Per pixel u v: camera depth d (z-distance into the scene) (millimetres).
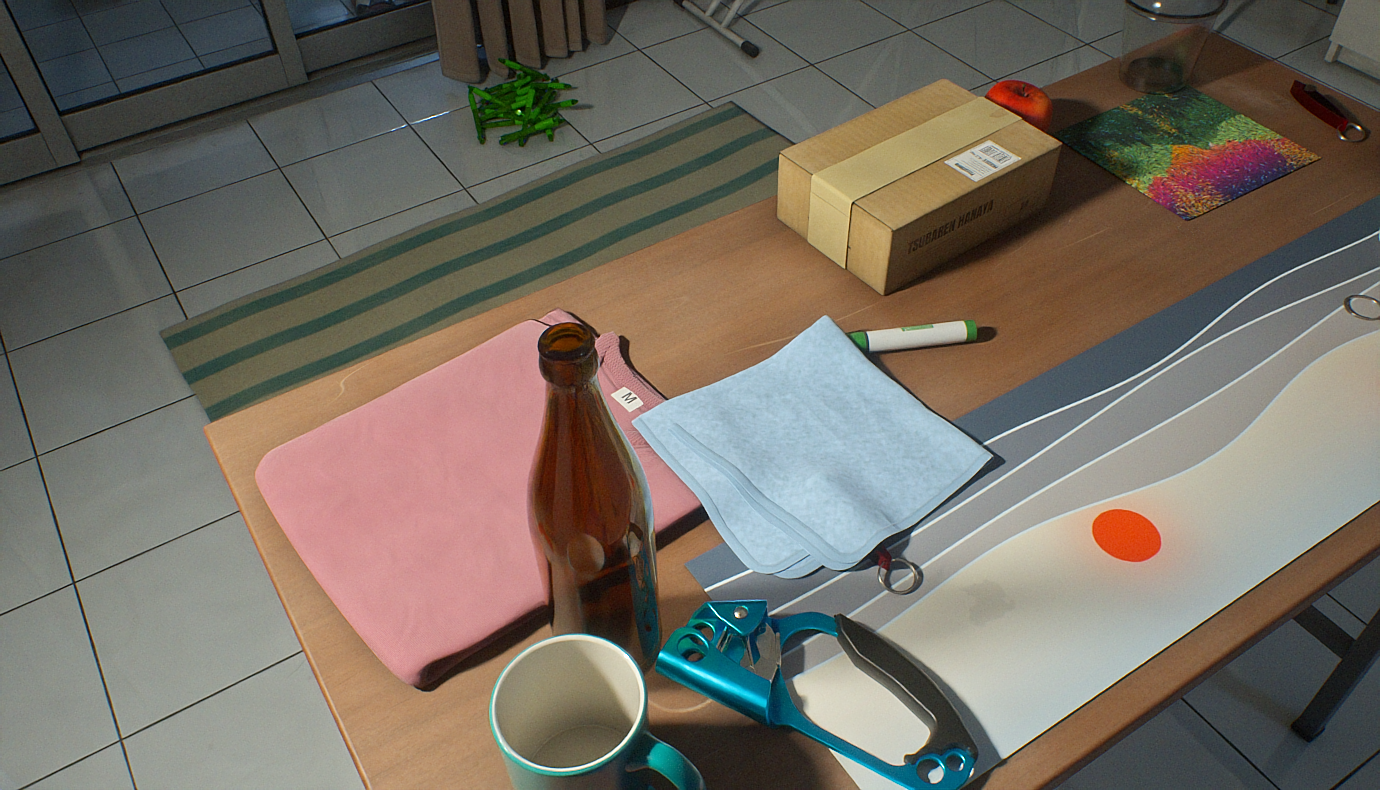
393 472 781
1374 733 1425
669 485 766
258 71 2552
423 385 836
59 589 1633
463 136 2464
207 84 2508
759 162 2352
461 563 724
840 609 705
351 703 669
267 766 1431
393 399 825
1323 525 742
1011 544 737
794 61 2658
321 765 1430
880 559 722
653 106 2532
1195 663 674
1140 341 871
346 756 1438
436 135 2469
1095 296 912
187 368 1948
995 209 944
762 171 2329
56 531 1710
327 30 2628
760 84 2588
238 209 2291
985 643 685
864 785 623
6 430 1864
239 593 1620
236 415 841
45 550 1684
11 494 1764
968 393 838
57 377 1951
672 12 2848
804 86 2577
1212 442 796
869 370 841
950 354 868
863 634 673
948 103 995
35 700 1506
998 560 728
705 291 929
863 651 666
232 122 2523
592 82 2613
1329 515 747
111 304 2087
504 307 921
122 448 1828
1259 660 1502
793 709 650
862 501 748
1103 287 920
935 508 760
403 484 774
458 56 2543
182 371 1943
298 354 1971
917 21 2782
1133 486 769
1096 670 670
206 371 1942
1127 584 713
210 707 1492
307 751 1444
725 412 815
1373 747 1411
